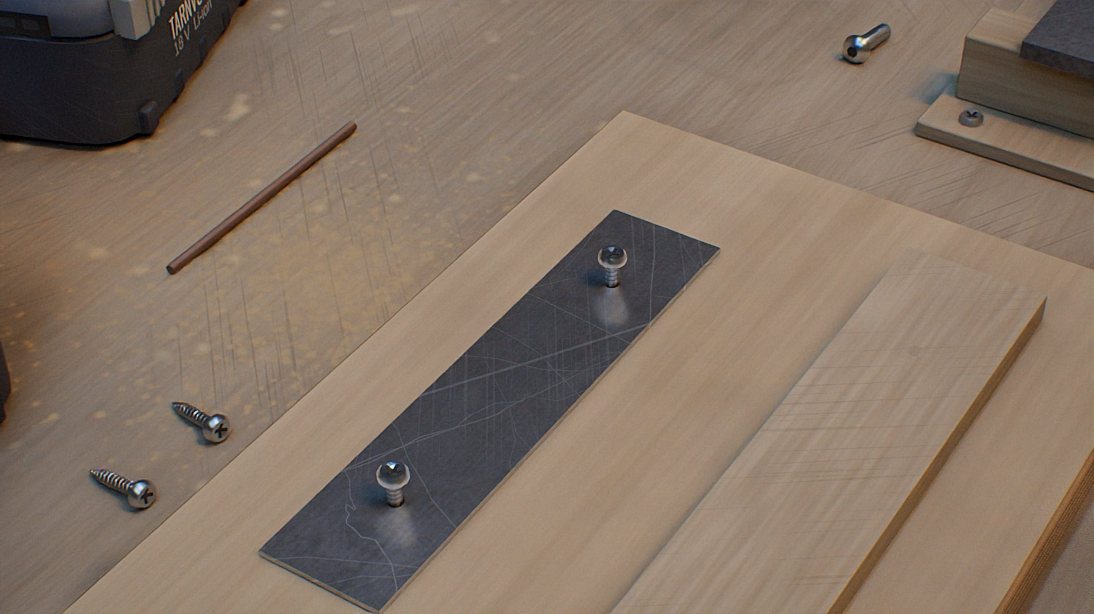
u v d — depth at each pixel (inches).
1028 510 17.26
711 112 23.88
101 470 18.59
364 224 22.04
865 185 22.58
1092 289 19.83
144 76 23.08
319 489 17.55
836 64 24.77
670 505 17.35
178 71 23.94
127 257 21.57
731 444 17.99
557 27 25.59
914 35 25.34
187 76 24.28
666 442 18.02
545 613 16.32
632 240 20.45
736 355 19.03
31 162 23.12
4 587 17.56
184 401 19.60
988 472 17.66
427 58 24.98
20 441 19.14
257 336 20.43
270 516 17.28
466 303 19.73
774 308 19.62
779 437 17.55
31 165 23.07
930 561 16.76
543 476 17.66
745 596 15.99
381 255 21.56
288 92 24.34
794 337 19.24
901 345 18.59
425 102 24.12
